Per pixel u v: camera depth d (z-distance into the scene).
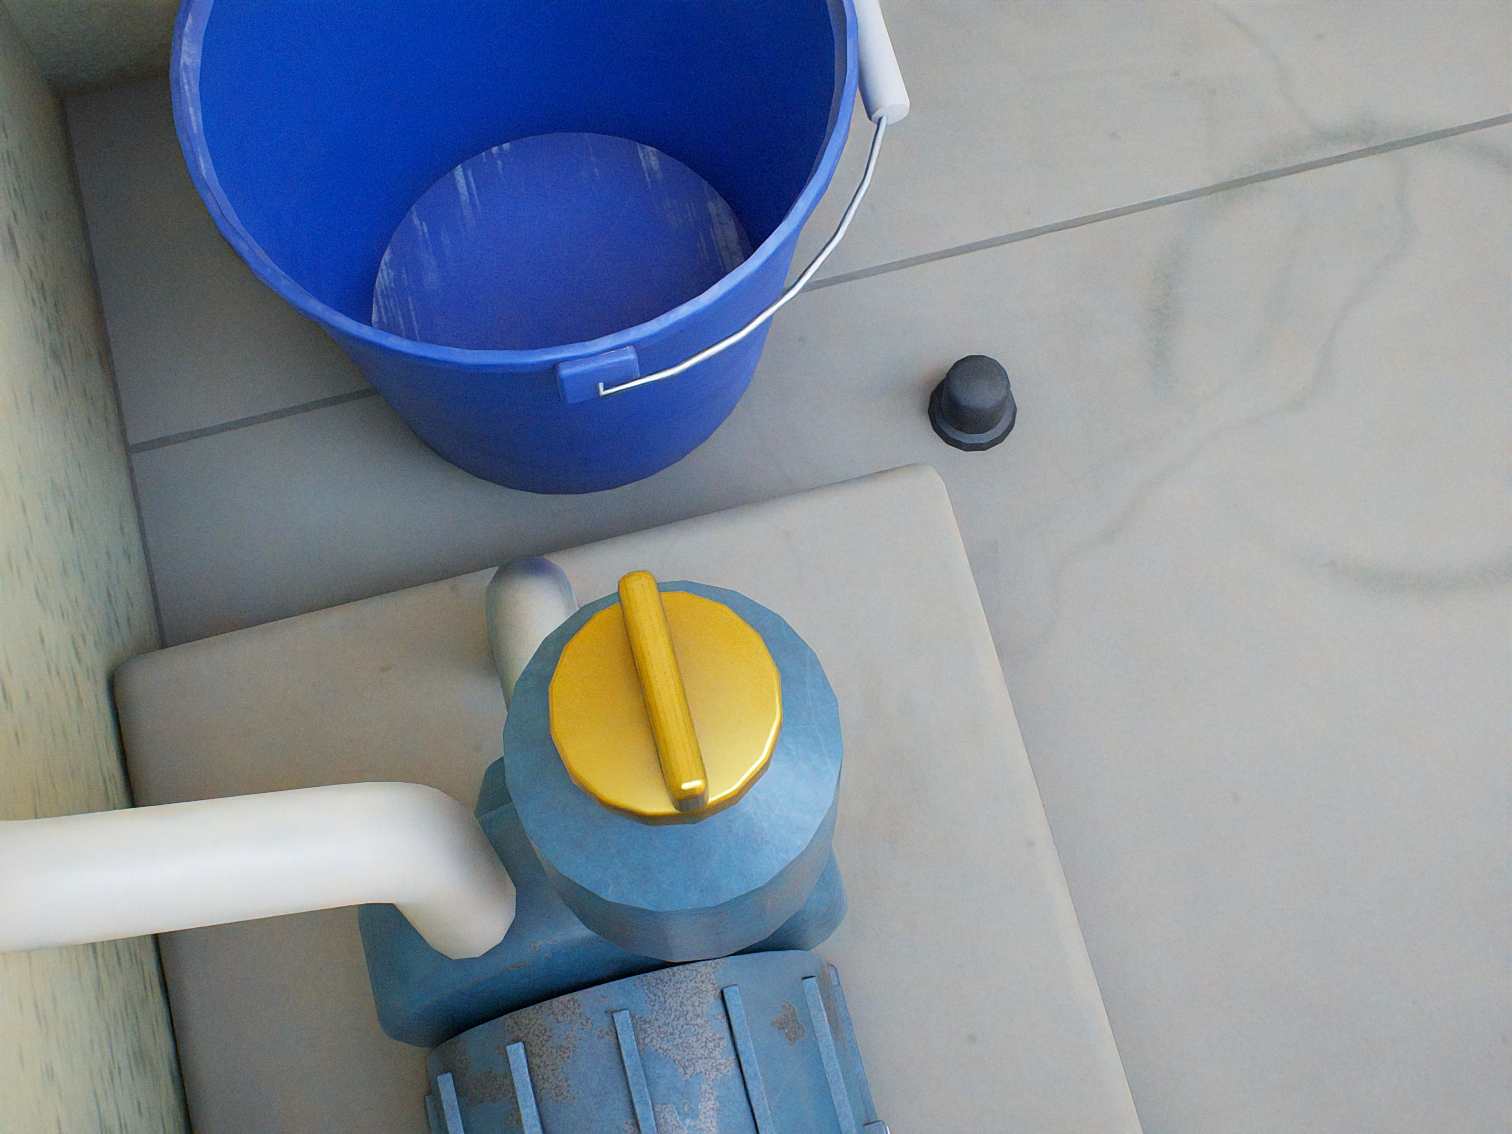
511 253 1.169
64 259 1.108
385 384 1.005
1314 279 1.169
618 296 1.161
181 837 0.604
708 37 1.082
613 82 1.150
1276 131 1.195
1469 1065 1.045
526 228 1.173
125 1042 0.851
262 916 0.622
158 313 1.164
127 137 1.196
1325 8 1.218
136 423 1.145
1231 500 1.131
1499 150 1.192
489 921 0.718
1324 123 1.197
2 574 0.842
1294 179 1.187
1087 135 1.195
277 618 1.113
